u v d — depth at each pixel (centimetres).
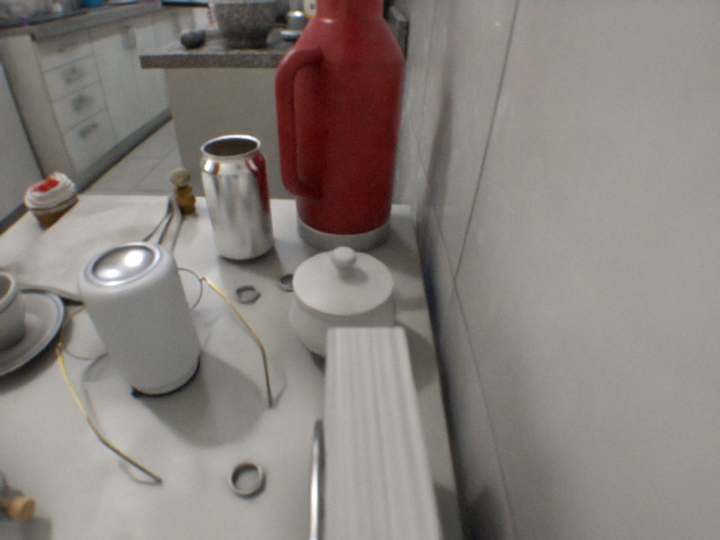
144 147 259.9
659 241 10.2
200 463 25.5
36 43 155.2
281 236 47.3
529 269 18.7
